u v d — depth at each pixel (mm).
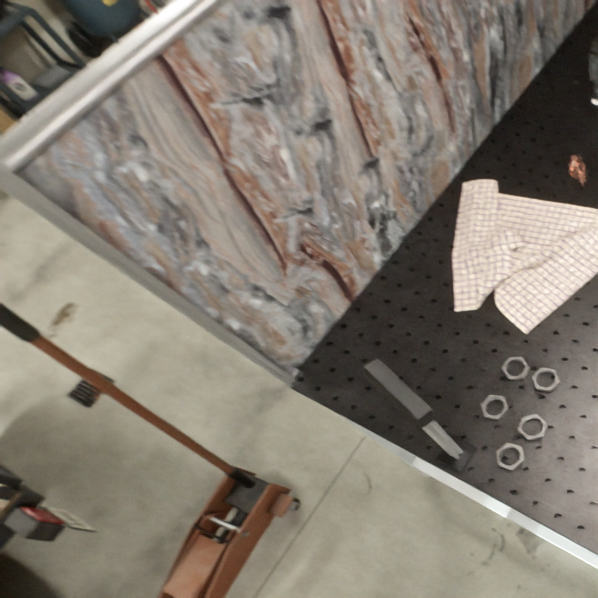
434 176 1224
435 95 1111
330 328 1127
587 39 1483
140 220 703
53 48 2961
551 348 1074
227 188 792
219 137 749
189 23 639
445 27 1053
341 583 1747
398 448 1556
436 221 1236
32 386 2145
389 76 978
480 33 1156
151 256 736
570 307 1113
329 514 1847
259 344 973
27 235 2503
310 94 848
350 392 1060
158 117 670
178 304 782
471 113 1248
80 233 636
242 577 1775
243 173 804
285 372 1038
